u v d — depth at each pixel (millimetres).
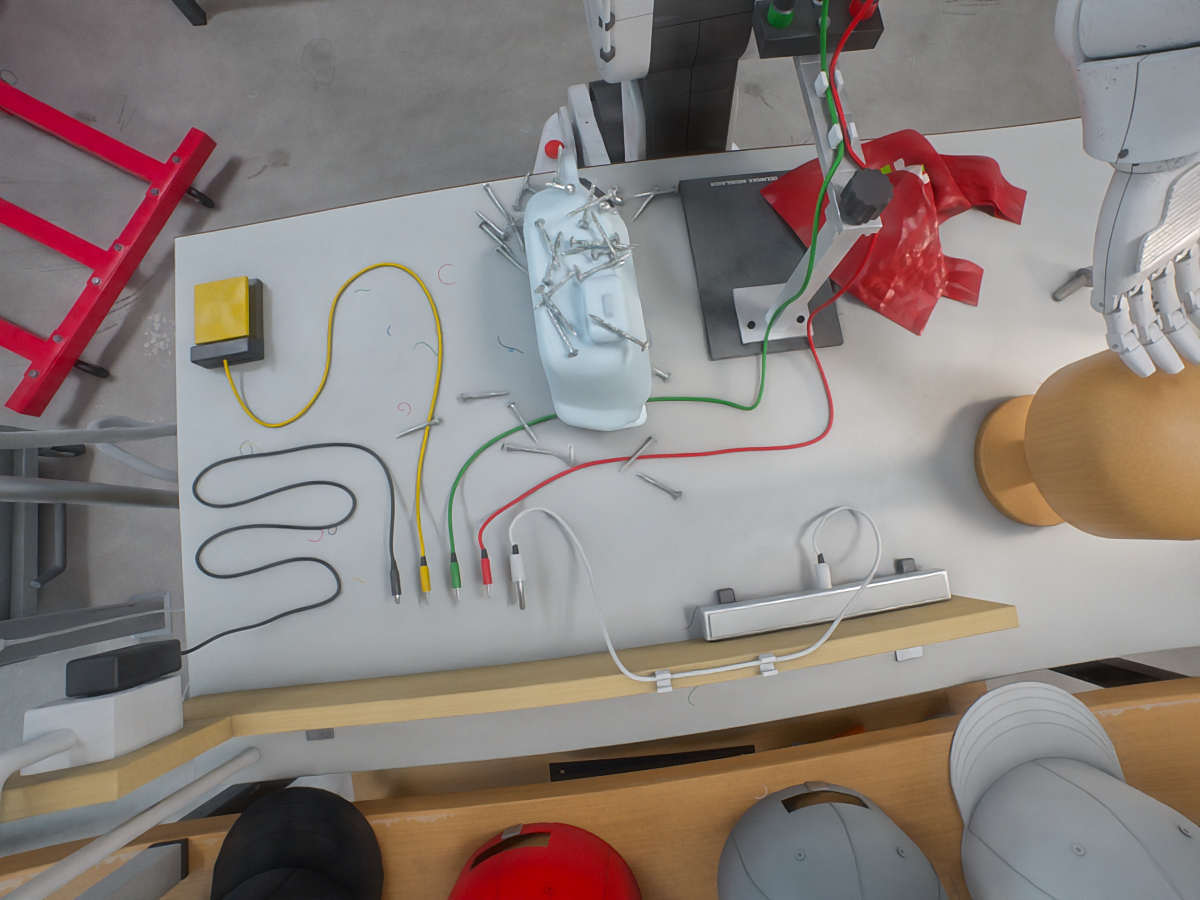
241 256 659
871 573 544
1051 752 522
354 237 660
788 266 638
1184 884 408
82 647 1381
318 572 610
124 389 1468
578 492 618
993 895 473
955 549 605
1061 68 1562
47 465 1444
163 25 1612
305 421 632
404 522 616
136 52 1601
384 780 1146
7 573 1243
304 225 663
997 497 598
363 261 655
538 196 555
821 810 470
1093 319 638
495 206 662
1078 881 420
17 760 364
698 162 667
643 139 695
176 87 1586
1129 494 425
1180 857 416
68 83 1589
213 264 658
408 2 1614
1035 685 537
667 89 623
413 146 1549
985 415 624
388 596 606
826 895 411
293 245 660
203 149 1437
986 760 523
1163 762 527
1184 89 277
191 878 524
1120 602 595
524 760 1150
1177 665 1346
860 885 412
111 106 1579
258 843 522
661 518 614
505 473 622
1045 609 596
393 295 649
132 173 1437
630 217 658
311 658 598
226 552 614
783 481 617
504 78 1574
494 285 649
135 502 713
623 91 697
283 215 1527
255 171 1547
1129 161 308
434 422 624
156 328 1490
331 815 527
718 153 668
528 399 632
